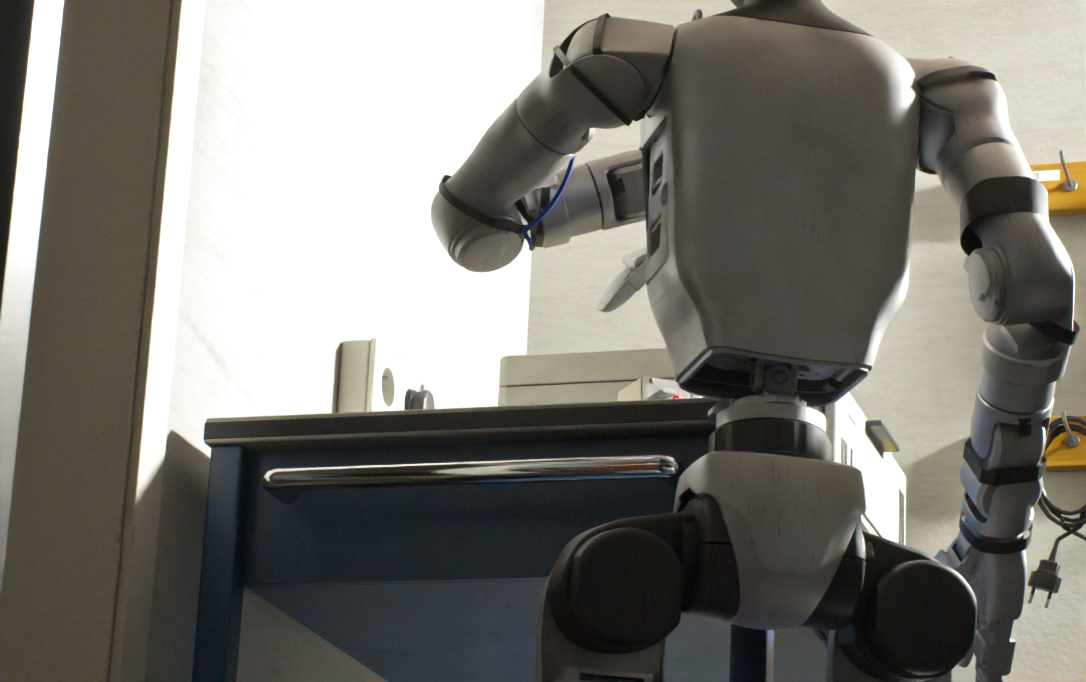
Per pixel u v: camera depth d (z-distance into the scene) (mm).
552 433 2520
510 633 2701
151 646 2538
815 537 2272
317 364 2950
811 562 2268
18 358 1302
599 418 2501
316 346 2950
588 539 2273
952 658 2298
